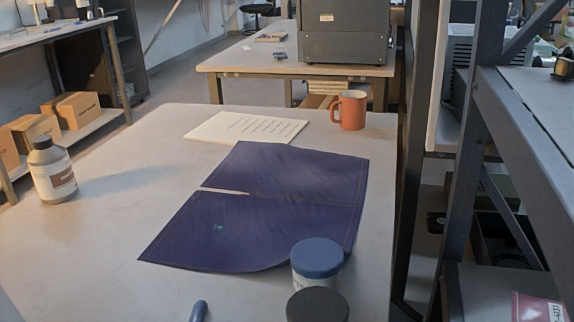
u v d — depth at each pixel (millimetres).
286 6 2634
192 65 5241
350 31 1384
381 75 1394
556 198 323
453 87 1024
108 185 908
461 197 824
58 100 3021
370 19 1347
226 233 729
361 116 1115
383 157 977
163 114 1316
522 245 842
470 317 749
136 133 1180
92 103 3130
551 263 319
